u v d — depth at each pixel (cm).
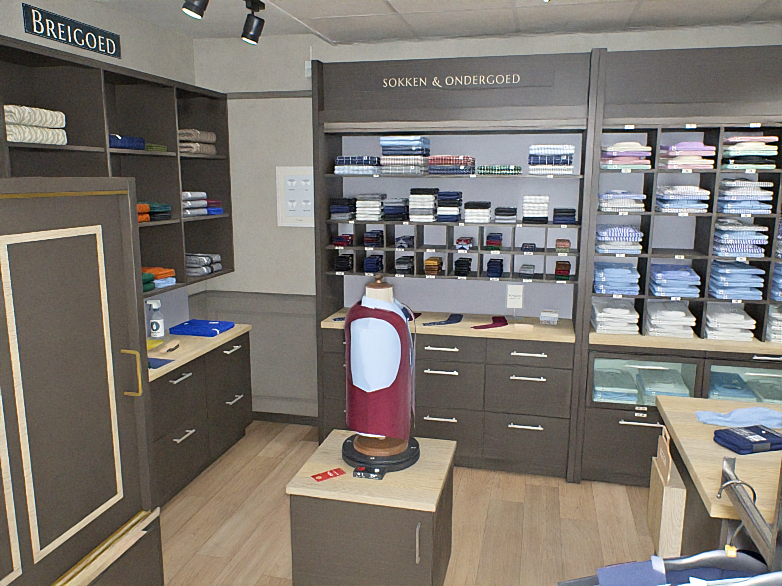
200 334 397.0
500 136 395.6
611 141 381.5
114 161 357.5
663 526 221.0
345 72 374.2
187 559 301.2
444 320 399.2
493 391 378.7
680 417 233.4
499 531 326.1
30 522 191.5
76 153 300.3
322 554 246.0
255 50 423.8
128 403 235.8
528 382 372.8
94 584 215.5
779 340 346.6
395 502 233.6
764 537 70.0
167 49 404.1
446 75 360.9
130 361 235.8
